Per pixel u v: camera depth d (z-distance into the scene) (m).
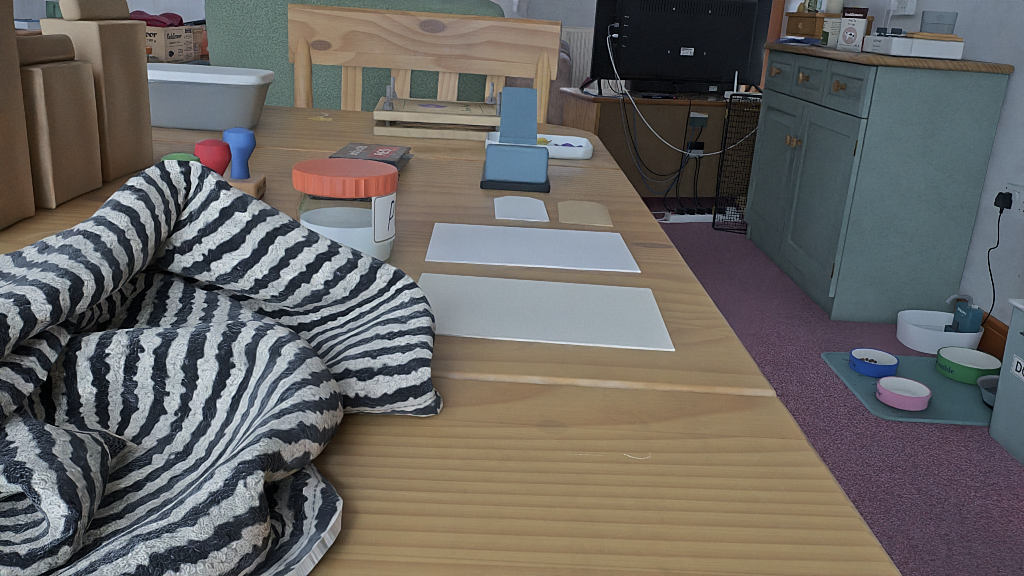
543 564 0.275
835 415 2.154
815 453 0.359
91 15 0.725
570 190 0.851
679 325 0.496
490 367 0.421
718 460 0.347
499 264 0.590
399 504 0.302
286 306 0.399
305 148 0.987
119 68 0.752
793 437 0.370
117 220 0.344
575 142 1.110
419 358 0.361
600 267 0.595
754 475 0.337
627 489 0.321
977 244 2.779
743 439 0.366
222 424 0.316
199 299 0.384
